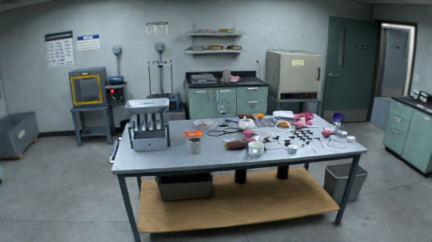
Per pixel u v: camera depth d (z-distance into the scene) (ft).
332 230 7.546
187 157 6.246
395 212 8.053
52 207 8.252
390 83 22.264
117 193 9.358
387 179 10.065
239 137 7.209
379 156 11.993
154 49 13.244
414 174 10.281
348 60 14.531
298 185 8.742
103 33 12.418
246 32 13.635
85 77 11.837
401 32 20.363
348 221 7.878
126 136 7.341
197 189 7.949
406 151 10.841
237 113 13.264
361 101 15.768
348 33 13.856
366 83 15.323
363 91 15.510
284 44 14.207
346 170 9.145
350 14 13.979
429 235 6.718
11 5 9.185
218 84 12.686
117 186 9.783
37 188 9.239
